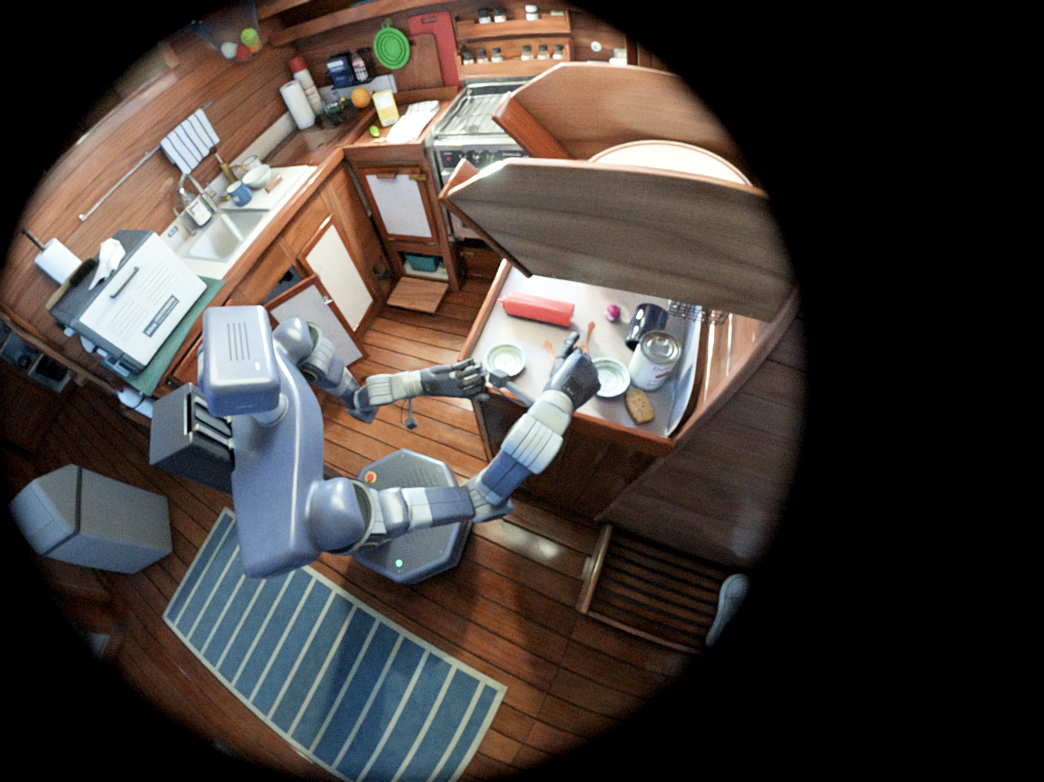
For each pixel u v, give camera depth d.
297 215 1.590
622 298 0.851
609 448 0.811
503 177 0.377
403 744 1.191
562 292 0.913
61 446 2.756
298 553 0.526
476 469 1.670
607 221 0.361
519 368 0.821
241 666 1.505
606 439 0.726
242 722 1.370
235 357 0.493
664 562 1.239
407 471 1.503
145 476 2.280
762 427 0.485
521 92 0.518
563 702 1.128
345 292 2.001
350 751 1.218
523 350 0.863
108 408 2.778
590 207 0.358
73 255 1.220
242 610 1.642
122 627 1.762
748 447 0.543
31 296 1.182
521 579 1.391
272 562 0.519
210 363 0.476
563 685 1.159
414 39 1.529
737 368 0.426
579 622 1.251
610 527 1.282
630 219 0.346
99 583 1.937
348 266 1.963
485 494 0.665
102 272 1.030
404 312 2.299
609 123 0.495
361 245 2.034
